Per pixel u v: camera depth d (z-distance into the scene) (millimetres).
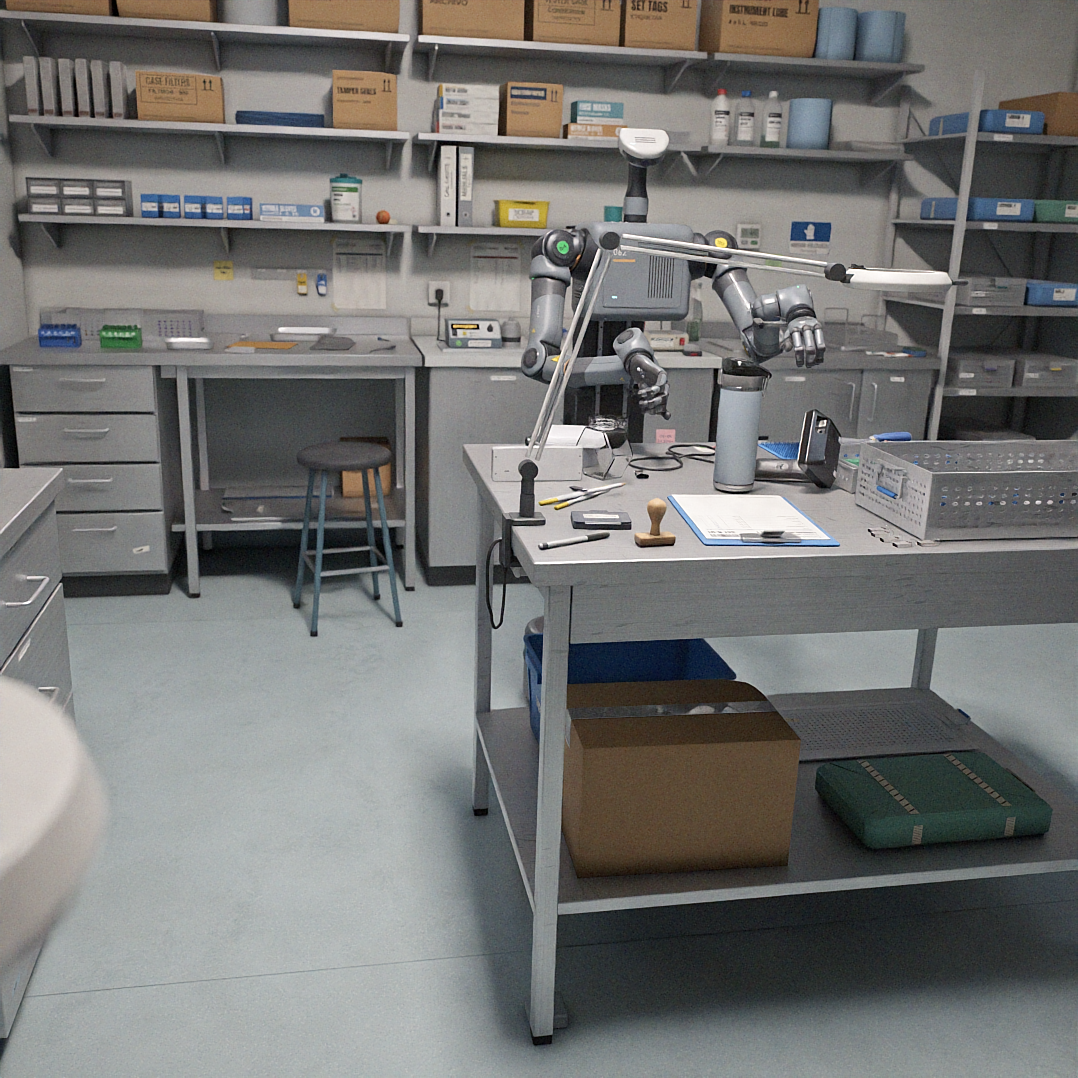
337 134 4183
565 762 2122
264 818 2720
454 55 4459
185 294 4526
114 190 4134
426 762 3020
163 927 2301
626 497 2121
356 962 2213
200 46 4284
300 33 4064
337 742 3117
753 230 4855
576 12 4240
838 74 4690
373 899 2416
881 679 3663
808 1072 1963
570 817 2087
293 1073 1925
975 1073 1973
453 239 4658
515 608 4213
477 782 2732
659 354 4327
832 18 4451
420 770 2976
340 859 2560
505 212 4428
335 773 2947
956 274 4451
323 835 2655
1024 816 2182
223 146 4367
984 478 1870
